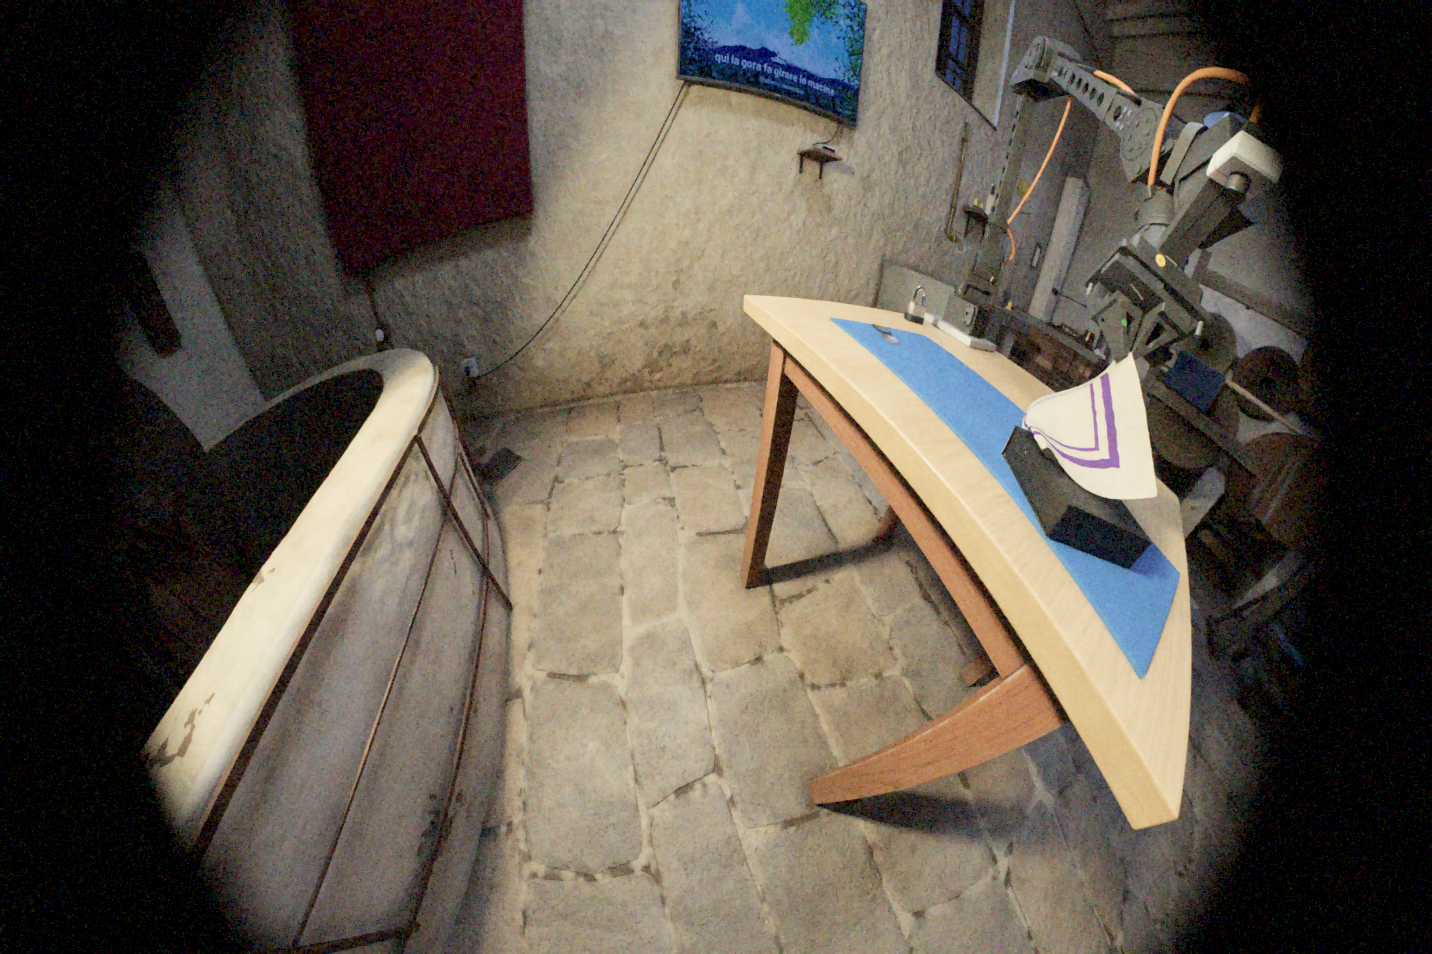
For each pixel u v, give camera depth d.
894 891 0.346
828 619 0.865
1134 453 0.106
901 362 0.353
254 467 0.476
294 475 0.629
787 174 1.297
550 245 1.198
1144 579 0.102
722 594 0.921
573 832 0.436
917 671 0.718
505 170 0.899
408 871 0.195
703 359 1.778
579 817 0.462
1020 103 0.263
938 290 1.307
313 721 0.142
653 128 1.044
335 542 0.234
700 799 0.524
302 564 0.184
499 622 0.715
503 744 0.533
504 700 0.612
